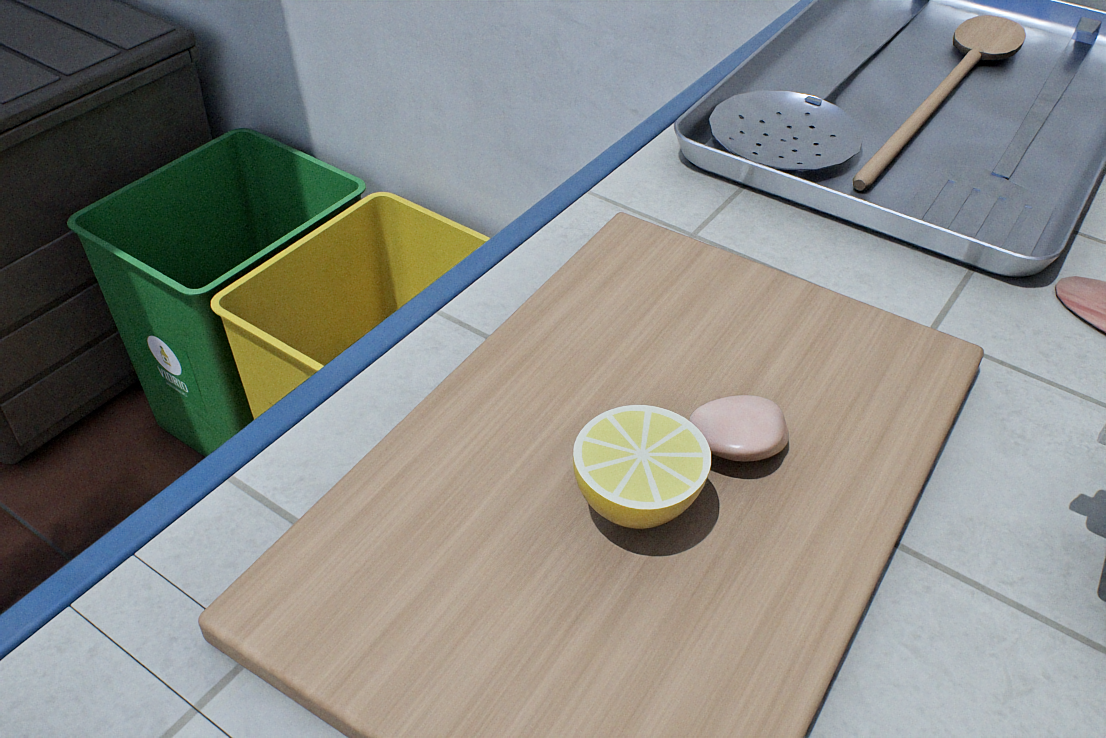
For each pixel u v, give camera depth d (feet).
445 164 4.690
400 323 1.798
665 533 1.405
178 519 1.474
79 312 5.153
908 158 2.232
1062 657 1.347
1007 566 1.452
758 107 2.337
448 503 1.434
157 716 1.252
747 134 2.263
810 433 1.552
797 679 1.247
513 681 1.235
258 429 1.603
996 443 1.628
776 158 2.191
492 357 1.658
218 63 5.300
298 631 1.277
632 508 1.270
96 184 4.930
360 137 4.948
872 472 1.498
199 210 5.272
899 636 1.363
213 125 5.658
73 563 1.409
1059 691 1.310
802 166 2.150
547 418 1.560
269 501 1.502
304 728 1.246
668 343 1.694
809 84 2.469
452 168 4.677
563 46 3.902
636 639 1.282
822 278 1.931
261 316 4.543
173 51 4.927
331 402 1.655
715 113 2.282
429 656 1.257
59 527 5.084
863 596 1.341
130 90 4.819
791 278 1.832
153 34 4.897
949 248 1.948
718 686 1.238
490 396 1.592
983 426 1.655
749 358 1.673
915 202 2.098
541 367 1.643
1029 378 1.742
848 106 2.395
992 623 1.382
